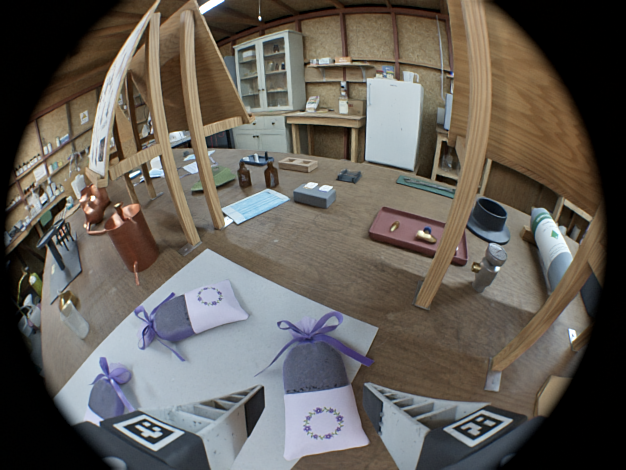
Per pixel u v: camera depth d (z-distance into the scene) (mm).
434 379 195
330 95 2390
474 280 295
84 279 336
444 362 210
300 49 2030
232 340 259
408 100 1498
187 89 284
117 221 352
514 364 165
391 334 256
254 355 243
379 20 1460
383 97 1598
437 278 243
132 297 310
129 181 543
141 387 183
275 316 290
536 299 235
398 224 422
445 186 602
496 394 144
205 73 335
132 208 369
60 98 1029
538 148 149
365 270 351
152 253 380
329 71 2120
